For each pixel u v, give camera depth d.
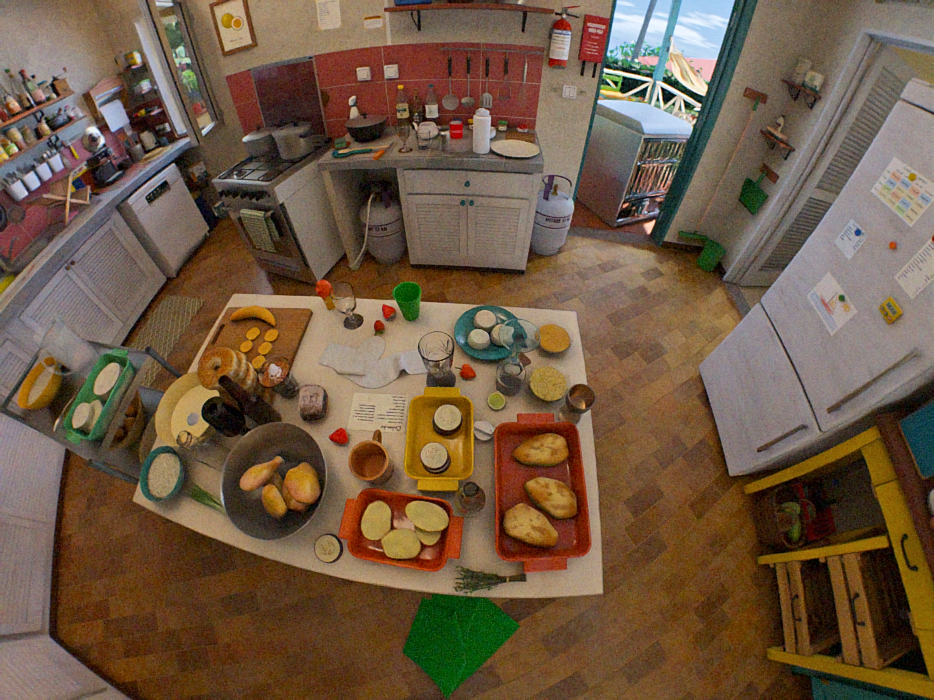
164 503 0.580
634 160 2.145
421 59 1.567
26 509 0.738
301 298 1.036
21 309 0.925
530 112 1.806
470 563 0.582
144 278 1.922
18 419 0.509
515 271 2.242
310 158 1.676
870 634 0.413
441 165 1.583
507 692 0.824
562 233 2.218
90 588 0.777
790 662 0.634
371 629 0.974
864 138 1.120
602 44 1.384
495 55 1.534
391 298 2.095
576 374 0.876
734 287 2.283
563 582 0.554
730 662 0.782
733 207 2.126
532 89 1.684
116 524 1.030
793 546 0.938
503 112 1.821
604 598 1.061
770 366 1.156
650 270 2.348
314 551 0.575
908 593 0.363
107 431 0.578
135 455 0.852
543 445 0.705
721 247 2.273
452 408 0.764
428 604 1.053
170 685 0.627
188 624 0.832
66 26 0.885
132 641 0.695
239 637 0.856
